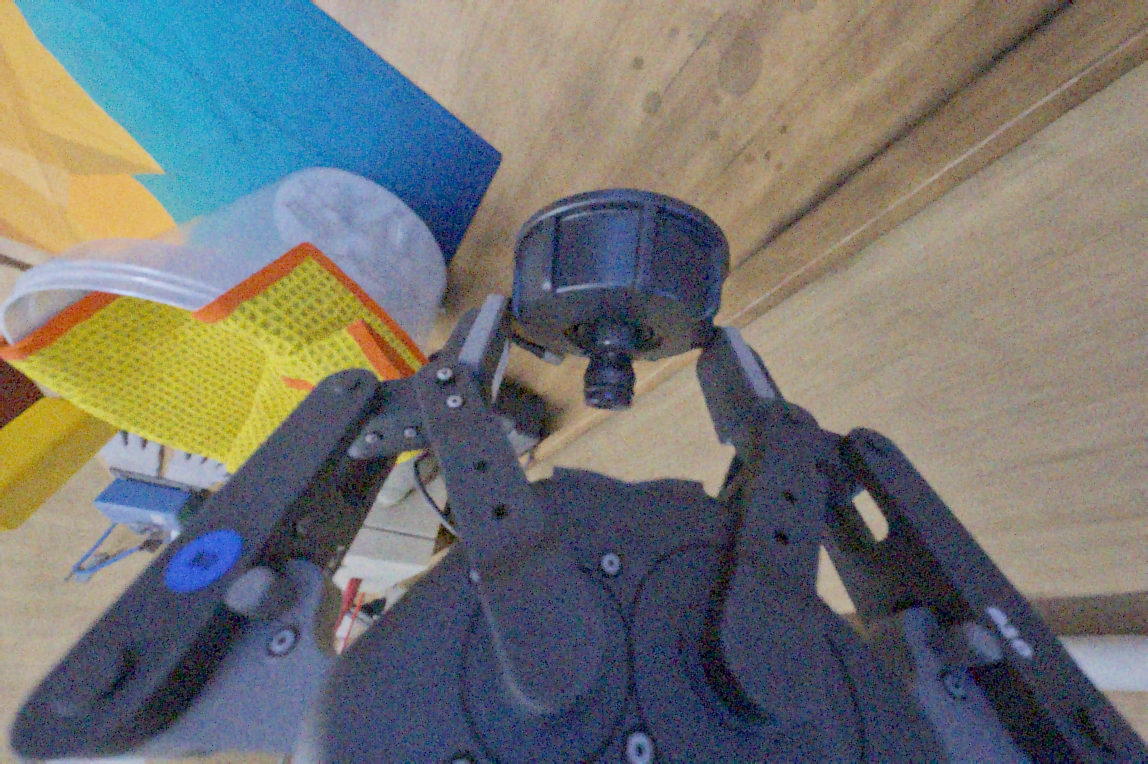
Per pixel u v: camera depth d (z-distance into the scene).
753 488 0.061
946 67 0.228
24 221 0.325
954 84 0.234
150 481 0.794
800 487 0.062
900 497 0.070
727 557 0.054
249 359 0.253
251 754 1.143
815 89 0.238
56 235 0.335
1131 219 0.170
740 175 0.281
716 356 0.113
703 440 0.327
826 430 0.089
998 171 0.224
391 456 0.083
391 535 0.551
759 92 0.240
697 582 0.053
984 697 0.053
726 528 0.061
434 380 0.076
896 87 0.236
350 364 0.178
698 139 0.262
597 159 0.274
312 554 0.059
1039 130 0.205
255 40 0.225
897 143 0.257
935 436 0.196
